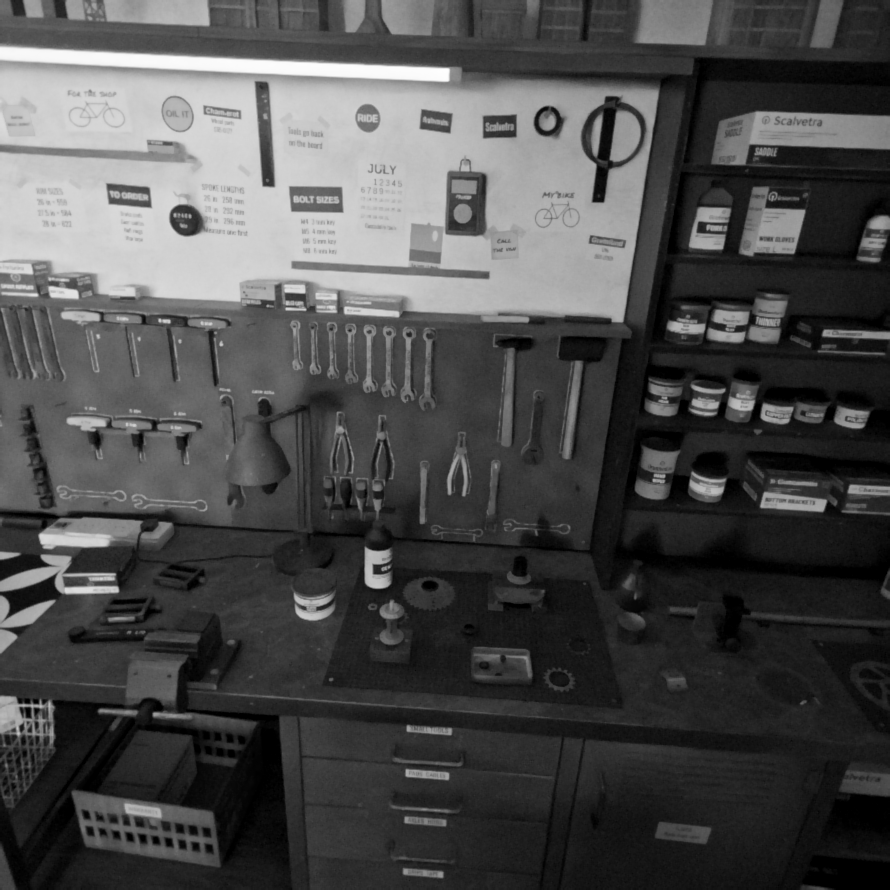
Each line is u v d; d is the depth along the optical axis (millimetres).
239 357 1555
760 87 1290
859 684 1292
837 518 1451
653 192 1303
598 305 1474
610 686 1255
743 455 1604
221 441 1648
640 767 1251
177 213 1412
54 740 1870
